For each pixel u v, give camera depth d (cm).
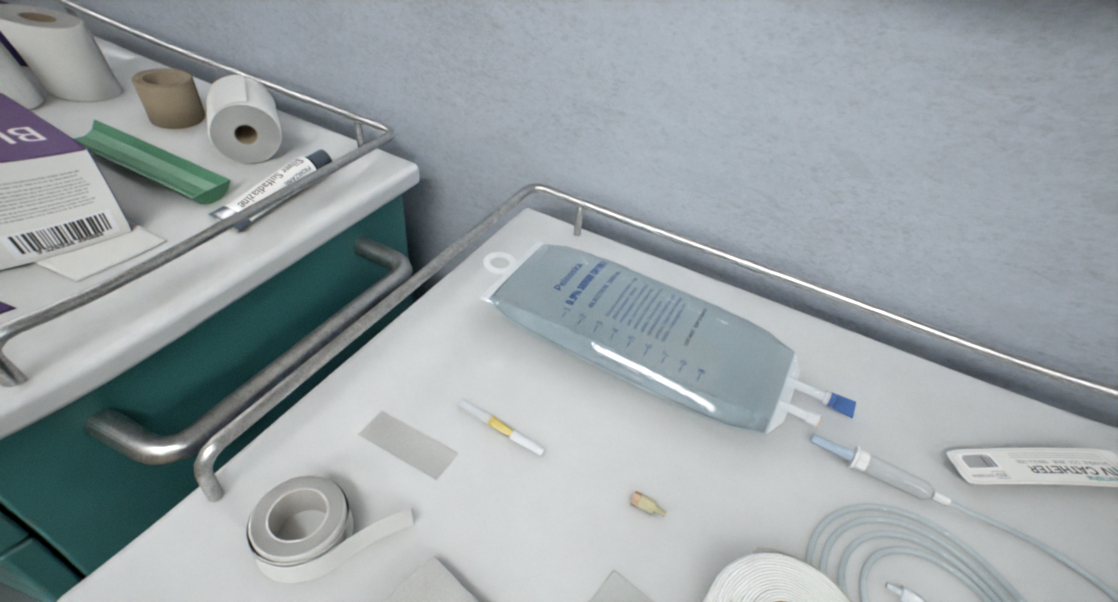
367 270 74.9
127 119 74.4
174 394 56.5
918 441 48.0
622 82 59.7
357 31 72.5
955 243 53.1
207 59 79.0
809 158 55.1
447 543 38.5
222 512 38.7
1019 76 45.1
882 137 51.2
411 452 43.1
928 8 45.2
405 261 68.9
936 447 47.7
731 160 58.7
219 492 39.1
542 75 63.6
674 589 37.6
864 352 55.1
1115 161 45.8
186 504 39.0
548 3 58.9
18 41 72.2
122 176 65.4
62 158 52.0
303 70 80.7
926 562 40.5
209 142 72.3
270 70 83.9
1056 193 48.0
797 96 52.6
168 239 58.4
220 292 54.4
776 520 41.7
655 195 64.9
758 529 41.1
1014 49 44.5
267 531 35.6
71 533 53.9
